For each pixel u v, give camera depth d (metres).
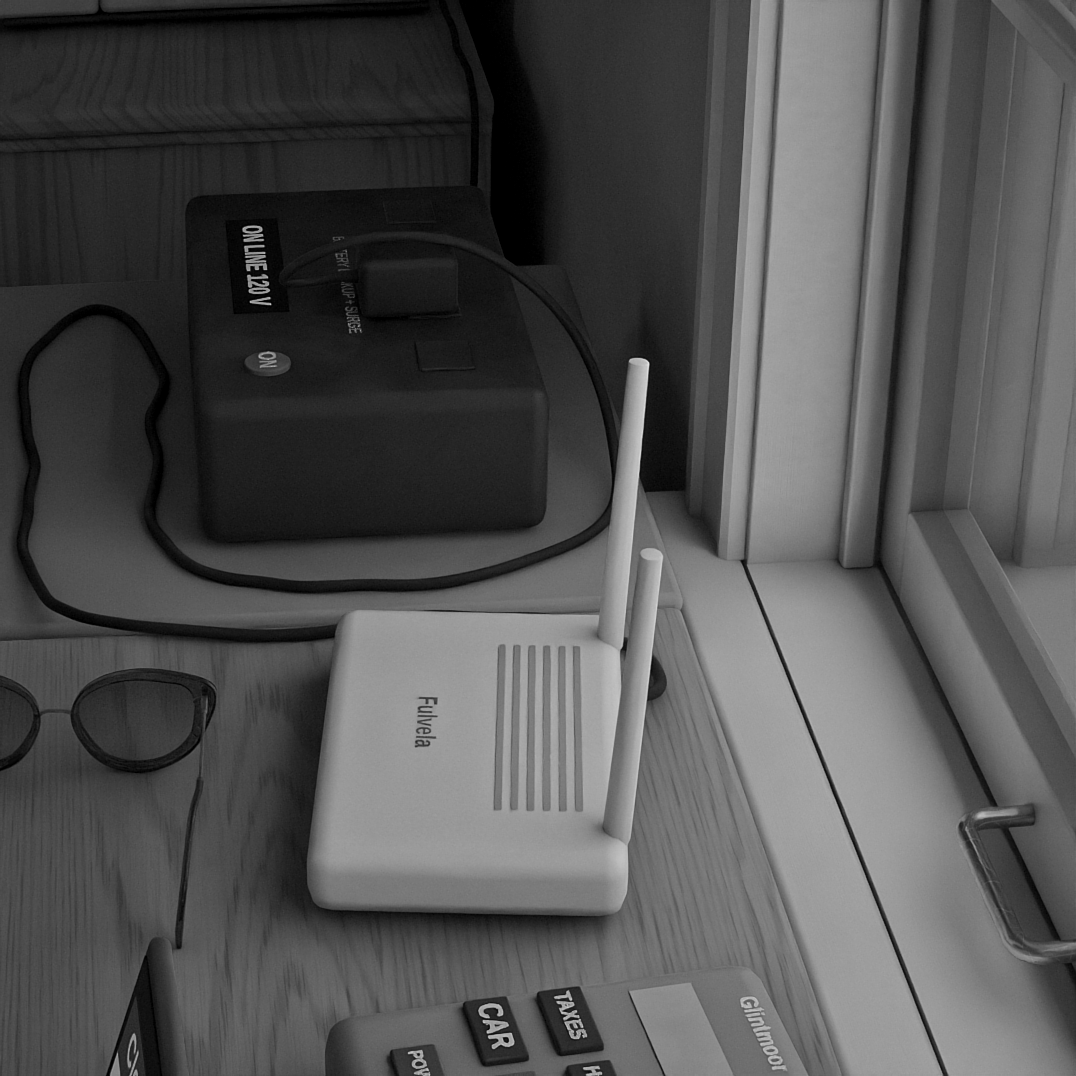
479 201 1.624
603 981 1.093
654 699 1.275
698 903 1.139
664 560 1.428
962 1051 1.133
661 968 1.101
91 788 1.201
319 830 1.120
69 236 2.105
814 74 1.350
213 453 1.394
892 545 1.460
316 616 1.375
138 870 1.149
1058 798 1.199
